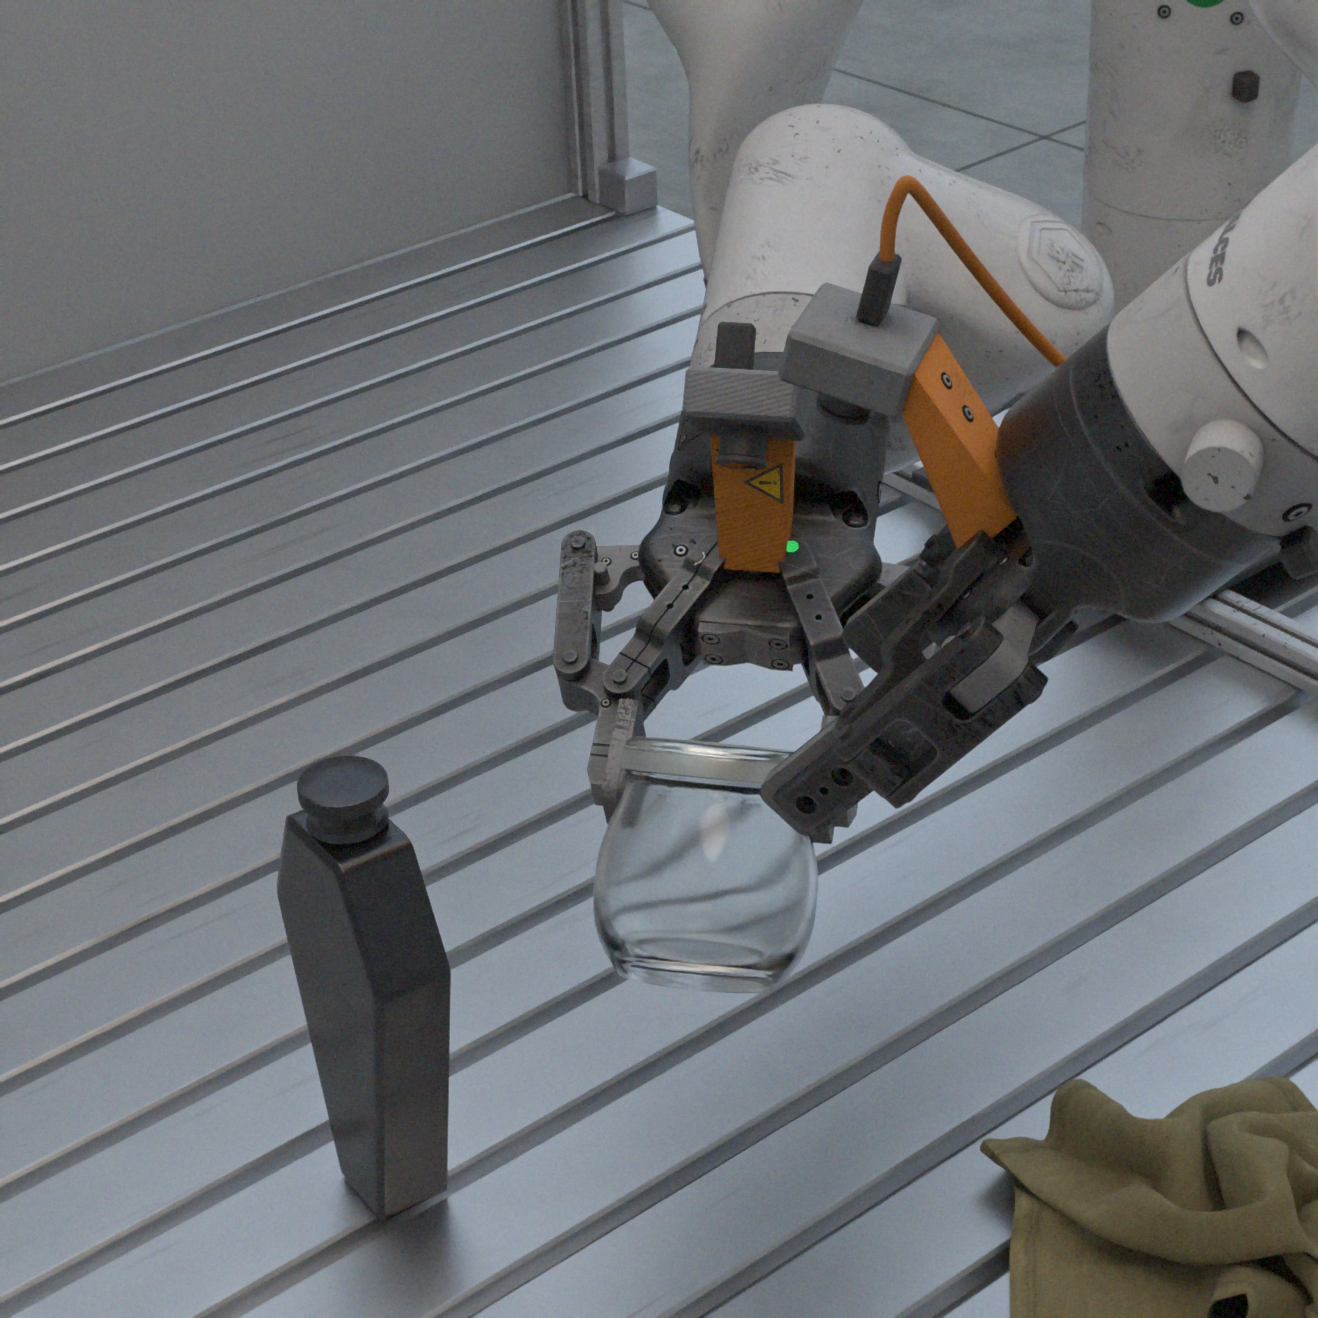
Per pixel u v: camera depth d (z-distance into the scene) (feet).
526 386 4.734
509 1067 3.101
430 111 5.230
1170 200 3.745
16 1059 3.153
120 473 4.507
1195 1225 2.673
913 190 2.221
